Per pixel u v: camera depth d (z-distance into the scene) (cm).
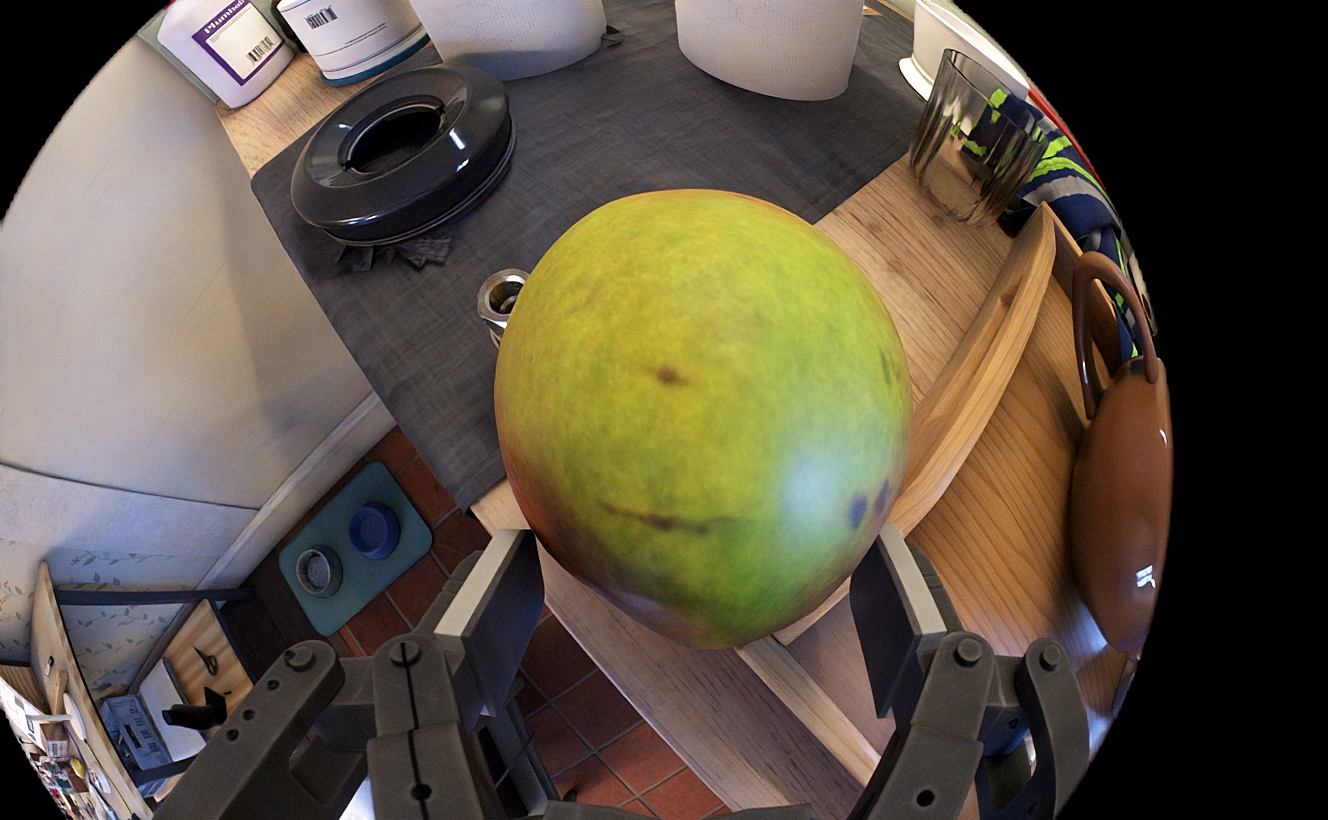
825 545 6.0
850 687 15.5
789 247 6.5
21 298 25.2
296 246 24.0
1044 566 13.9
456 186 19.9
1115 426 8.7
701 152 20.5
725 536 5.9
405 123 24.3
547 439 7.4
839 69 17.1
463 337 21.1
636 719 101.9
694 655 17.7
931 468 11.4
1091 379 11.4
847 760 12.0
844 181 19.0
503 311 16.4
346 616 117.2
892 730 14.7
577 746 103.1
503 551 10.2
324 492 122.7
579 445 6.8
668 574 6.3
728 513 5.8
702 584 6.1
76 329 38.8
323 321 79.3
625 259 6.8
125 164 28.8
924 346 17.5
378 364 21.5
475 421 20.2
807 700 12.7
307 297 72.1
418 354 21.2
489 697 8.6
